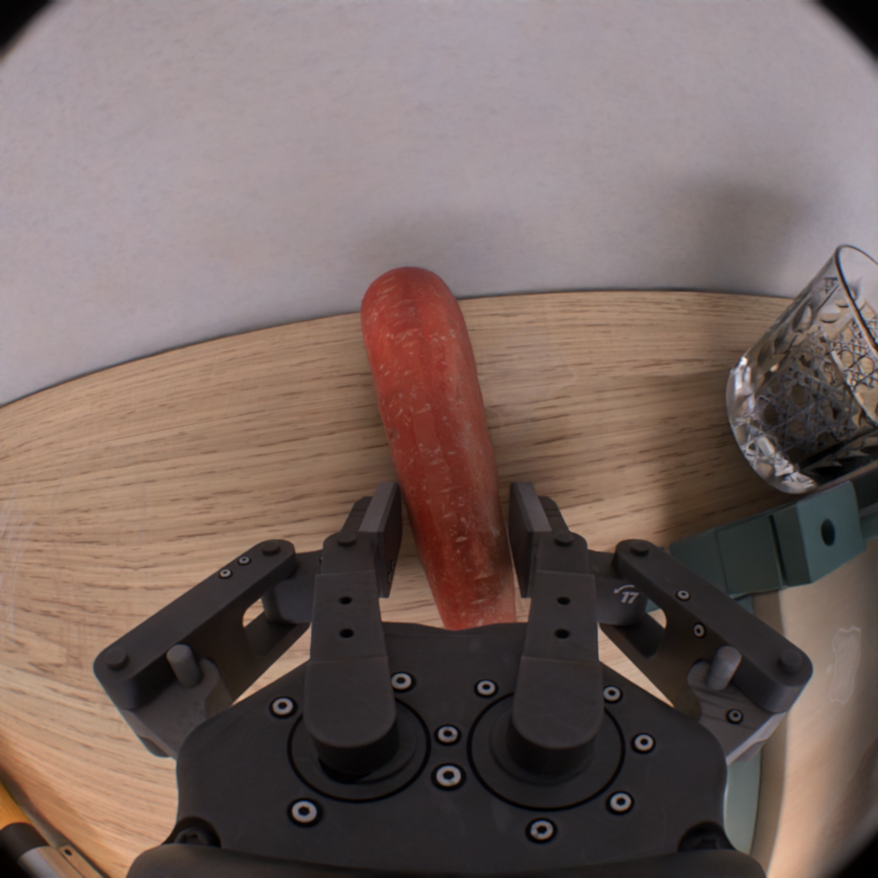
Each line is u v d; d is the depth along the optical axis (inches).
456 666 2.51
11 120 2.09
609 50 3.44
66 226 4.35
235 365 7.12
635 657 3.34
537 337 7.26
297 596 3.77
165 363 7.19
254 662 3.27
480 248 7.19
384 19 3.05
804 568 2.87
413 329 5.37
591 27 3.13
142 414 6.81
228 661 2.96
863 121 2.86
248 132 4.21
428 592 5.77
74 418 6.82
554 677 1.98
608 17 2.93
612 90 4.08
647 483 6.30
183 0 2.00
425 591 5.78
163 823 4.08
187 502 6.22
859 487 4.55
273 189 5.25
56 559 5.75
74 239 4.66
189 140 4.00
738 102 3.77
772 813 2.85
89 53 2.01
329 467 6.43
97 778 4.22
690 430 6.62
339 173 5.25
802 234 6.45
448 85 4.09
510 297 7.58
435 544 4.91
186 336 7.95
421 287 5.58
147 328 7.35
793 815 2.58
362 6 2.82
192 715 2.16
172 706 2.19
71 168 3.48
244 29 2.74
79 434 6.68
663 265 7.88
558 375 6.98
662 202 6.16
